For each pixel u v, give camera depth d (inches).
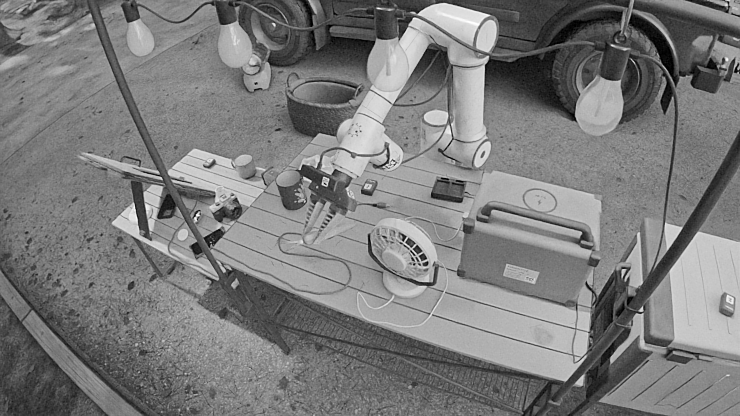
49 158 99.33
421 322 35.33
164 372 54.98
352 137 34.89
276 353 59.76
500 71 139.24
